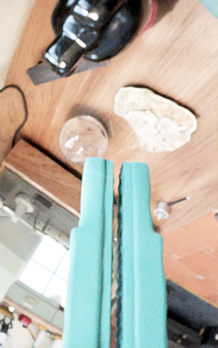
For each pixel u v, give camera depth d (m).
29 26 0.454
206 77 0.403
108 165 0.136
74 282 0.102
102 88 0.492
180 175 0.560
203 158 0.509
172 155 0.534
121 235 0.123
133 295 0.102
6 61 0.554
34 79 0.463
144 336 0.093
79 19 0.215
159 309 0.099
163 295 0.102
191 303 2.943
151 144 0.488
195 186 0.564
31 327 2.956
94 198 0.124
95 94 0.507
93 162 0.135
